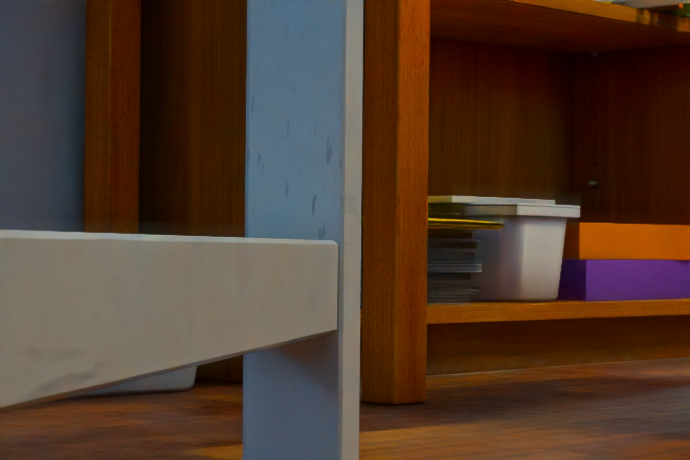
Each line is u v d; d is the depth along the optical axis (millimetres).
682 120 2335
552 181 2433
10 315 335
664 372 1957
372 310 1526
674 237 2255
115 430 1284
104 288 390
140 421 1352
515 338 1982
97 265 385
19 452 1142
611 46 2349
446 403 1536
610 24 2106
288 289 578
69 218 1851
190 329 460
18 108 1804
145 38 1858
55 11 1837
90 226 1803
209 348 479
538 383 1777
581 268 2111
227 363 1761
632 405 1535
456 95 2283
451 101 2276
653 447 1208
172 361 444
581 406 1520
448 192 2272
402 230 1512
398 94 1509
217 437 1244
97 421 1348
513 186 2370
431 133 2247
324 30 666
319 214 665
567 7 2011
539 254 2037
